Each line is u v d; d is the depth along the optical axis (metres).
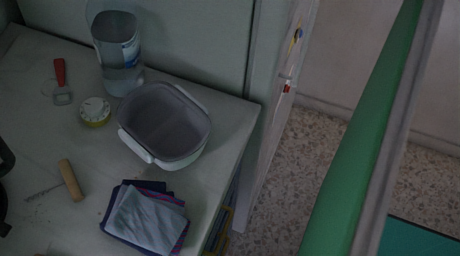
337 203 0.641
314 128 2.241
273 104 1.343
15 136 1.169
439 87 1.929
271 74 1.152
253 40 1.101
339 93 2.151
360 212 0.456
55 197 1.107
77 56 1.278
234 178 1.344
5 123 1.184
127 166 1.147
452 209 2.095
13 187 1.113
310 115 2.270
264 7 0.997
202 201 1.117
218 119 1.213
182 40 1.162
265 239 2.004
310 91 2.205
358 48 1.912
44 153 1.153
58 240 1.064
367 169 0.475
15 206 1.094
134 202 1.062
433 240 1.284
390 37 0.779
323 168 2.155
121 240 1.050
